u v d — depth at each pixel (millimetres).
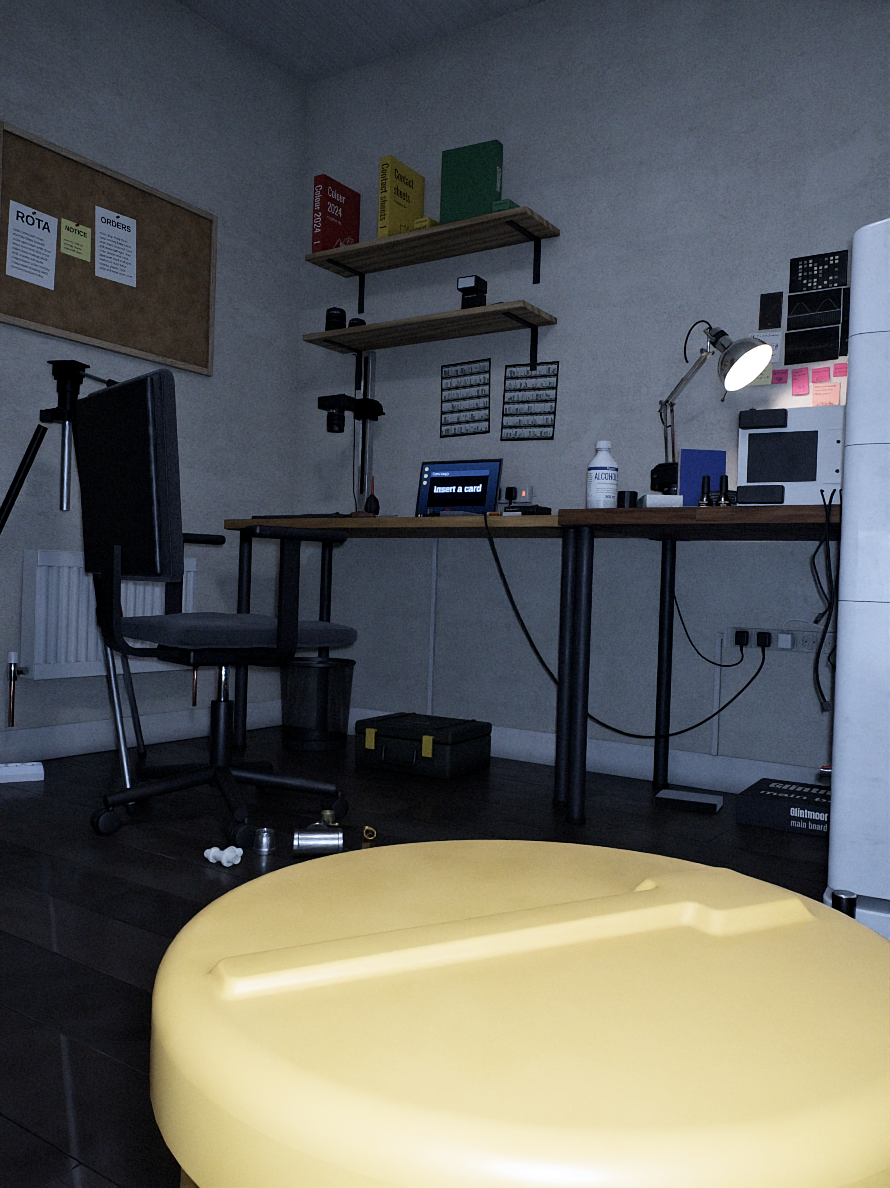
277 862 1883
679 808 2464
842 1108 309
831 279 2562
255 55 3423
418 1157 287
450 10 3135
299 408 3647
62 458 2475
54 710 2850
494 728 3131
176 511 1918
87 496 2163
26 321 2708
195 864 1855
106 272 2926
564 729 2449
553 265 3038
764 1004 384
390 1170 288
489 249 3169
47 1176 884
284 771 2774
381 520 2747
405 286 3368
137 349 3032
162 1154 923
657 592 2832
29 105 2717
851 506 1518
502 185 3147
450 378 3254
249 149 3415
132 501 1975
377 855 574
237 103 3361
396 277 3391
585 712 2275
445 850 589
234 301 3381
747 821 2319
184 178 3180
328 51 3403
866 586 1504
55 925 1508
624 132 2905
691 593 2773
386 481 3407
